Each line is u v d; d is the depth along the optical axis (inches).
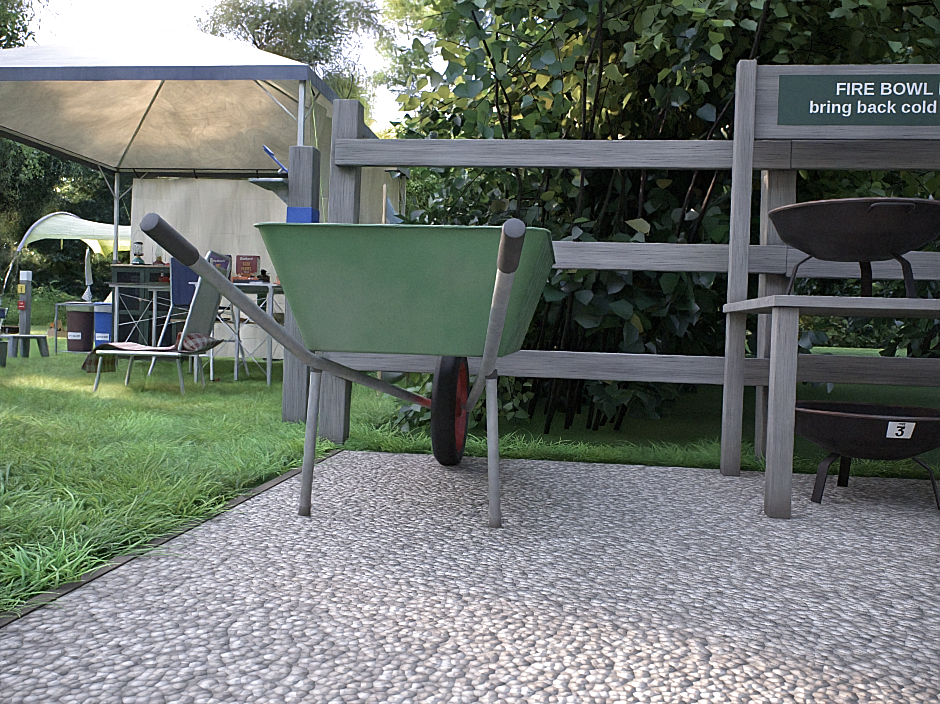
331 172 106.23
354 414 133.93
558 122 166.17
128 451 89.08
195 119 282.11
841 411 90.96
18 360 259.70
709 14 110.77
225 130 285.98
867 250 78.47
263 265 303.53
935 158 96.00
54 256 1268.90
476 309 63.43
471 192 155.38
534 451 108.14
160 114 281.53
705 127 142.37
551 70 112.89
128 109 274.18
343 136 106.00
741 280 93.66
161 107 278.18
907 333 256.08
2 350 231.82
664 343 138.76
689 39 112.26
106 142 288.90
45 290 1210.48
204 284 166.22
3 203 1194.50
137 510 63.64
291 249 63.61
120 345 165.73
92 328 332.00
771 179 99.56
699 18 110.80
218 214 304.75
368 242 62.64
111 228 514.05
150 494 67.54
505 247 44.55
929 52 118.99
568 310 121.49
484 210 151.03
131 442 97.94
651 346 113.53
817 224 78.03
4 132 250.09
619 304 111.09
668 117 150.63
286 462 91.97
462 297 63.23
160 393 158.64
